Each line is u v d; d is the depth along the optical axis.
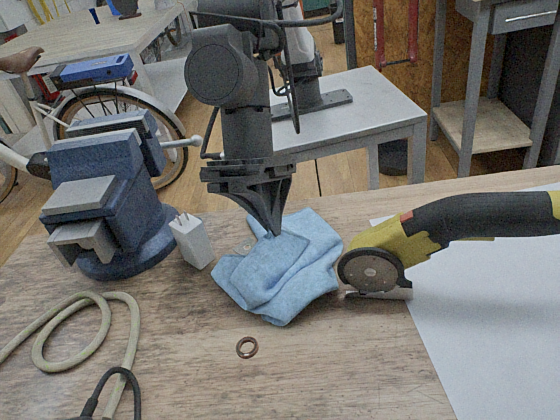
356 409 0.384
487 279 0.473
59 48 2.556
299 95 0.914
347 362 0.424
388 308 0.467
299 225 0.604
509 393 0.371
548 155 1.867
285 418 0.390
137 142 0.586
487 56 2.172
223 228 0.642
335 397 0.397
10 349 0.514
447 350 0.413
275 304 0.468
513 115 2.052
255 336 0.470
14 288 0.619
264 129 0.440
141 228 0.585
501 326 0.424
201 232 0.553
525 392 0.369
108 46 2.343
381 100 0.912
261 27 0.398
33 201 2.727
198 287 0.549
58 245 0.516
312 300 0.496
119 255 0.588
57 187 0.577
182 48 5.278
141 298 0.553
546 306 0.432
